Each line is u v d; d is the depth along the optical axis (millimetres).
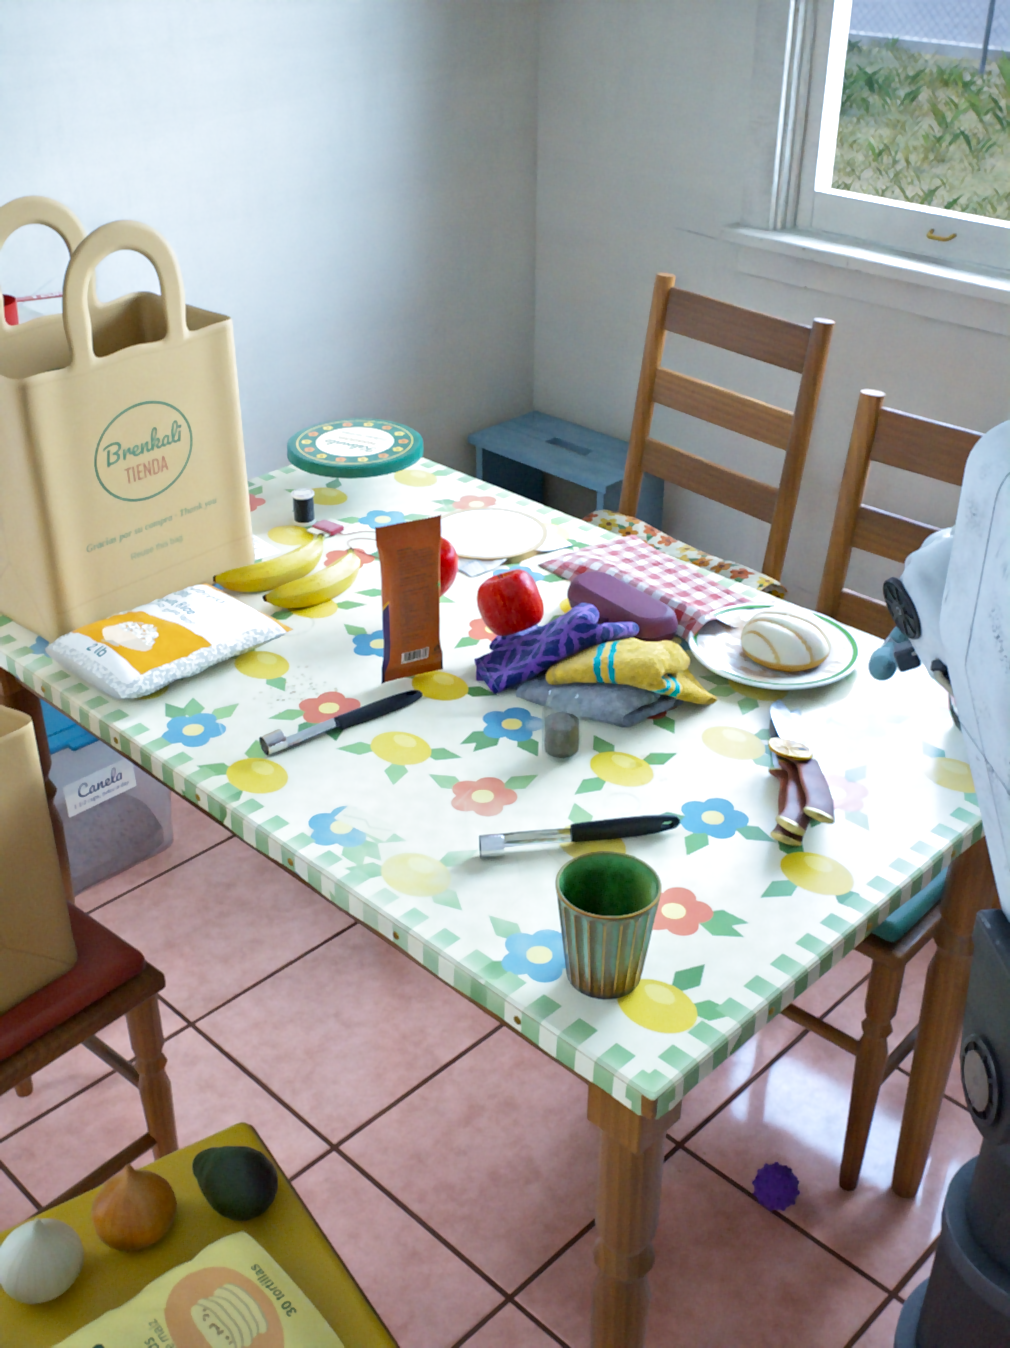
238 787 1466
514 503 2077
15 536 1675
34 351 1739
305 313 2748
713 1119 2065
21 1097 2091
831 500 2833
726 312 2377
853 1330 1776
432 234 2908
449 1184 1963
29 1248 1256
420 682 1646
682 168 2794
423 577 1577
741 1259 1863
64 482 1626
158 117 2380
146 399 1672
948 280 2427
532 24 2897
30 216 1675
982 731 662
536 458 3036
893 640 1222
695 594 1829
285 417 2805
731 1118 2066
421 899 1316
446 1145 2021
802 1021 1894
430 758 1513
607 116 2874
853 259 2539
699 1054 1153
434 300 2978
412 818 1423
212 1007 2253
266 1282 1243
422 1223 1910
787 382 2805
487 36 2824
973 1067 774
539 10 2896
